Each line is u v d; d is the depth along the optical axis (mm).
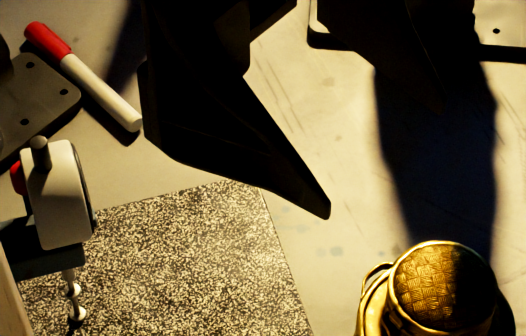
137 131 1029
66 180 746
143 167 1009
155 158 1014
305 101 1046
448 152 1016
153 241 921
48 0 1109
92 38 1085
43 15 1099
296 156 542
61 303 893
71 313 884
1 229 801
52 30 1090
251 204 939
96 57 1073
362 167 1008
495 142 1021
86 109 1042
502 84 1055
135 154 1016
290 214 984
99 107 1043
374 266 958
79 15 1099
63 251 794
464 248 816
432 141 1022
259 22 601
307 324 883
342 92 1051
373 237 972
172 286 900
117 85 1056
